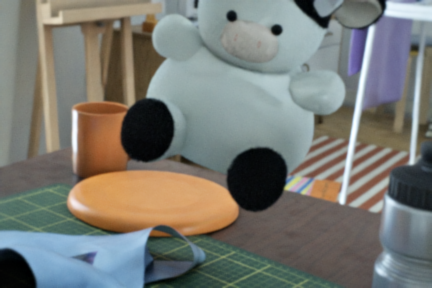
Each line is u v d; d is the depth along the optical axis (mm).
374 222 1078
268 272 900
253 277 885
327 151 4147
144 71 3443
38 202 1064
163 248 945
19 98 3218
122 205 1020
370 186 3640
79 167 1174
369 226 1063
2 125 3170
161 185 1109
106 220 984
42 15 2770
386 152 4197
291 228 1039
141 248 856
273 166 816
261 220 1059
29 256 712
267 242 989
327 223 1064
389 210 634
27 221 999
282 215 1082
